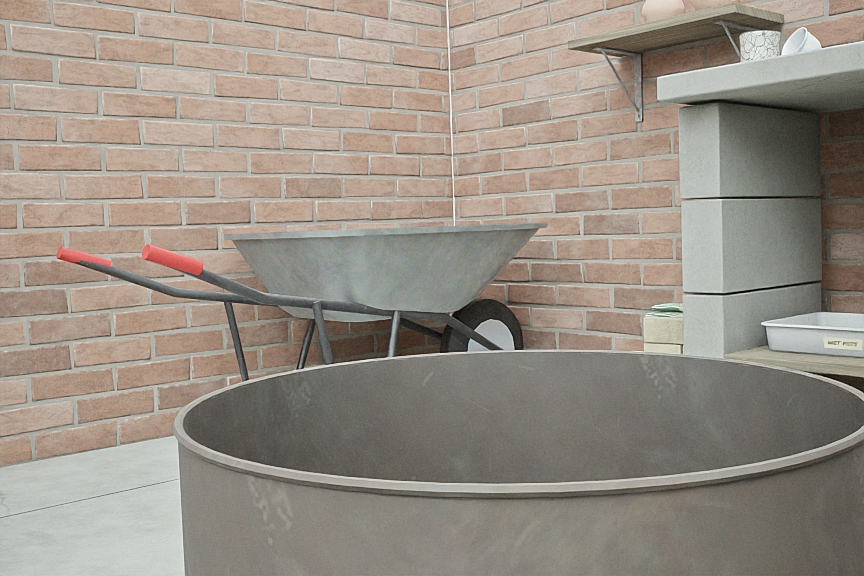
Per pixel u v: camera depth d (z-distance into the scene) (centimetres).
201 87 267.4
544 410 107.7
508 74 308.3
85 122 245.5
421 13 320.9
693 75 187.0
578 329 292.7
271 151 283.2
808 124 216.8
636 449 103.7
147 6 256.1
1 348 233.2
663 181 265.1
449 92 330.5
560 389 107.1
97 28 247.1
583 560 52.1
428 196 325.0
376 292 238.6
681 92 189.4
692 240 198.9
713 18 224.9
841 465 59.4
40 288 239.1
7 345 234.0
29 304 237.1
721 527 53.7
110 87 250.0
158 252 193.8
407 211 318.6
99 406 249.7
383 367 104.9
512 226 259.8
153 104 257.7
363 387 103.8
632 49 261.6
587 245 287.5
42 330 239.4
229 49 273.0
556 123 293.7
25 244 236.2
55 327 241.5
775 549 55.4
